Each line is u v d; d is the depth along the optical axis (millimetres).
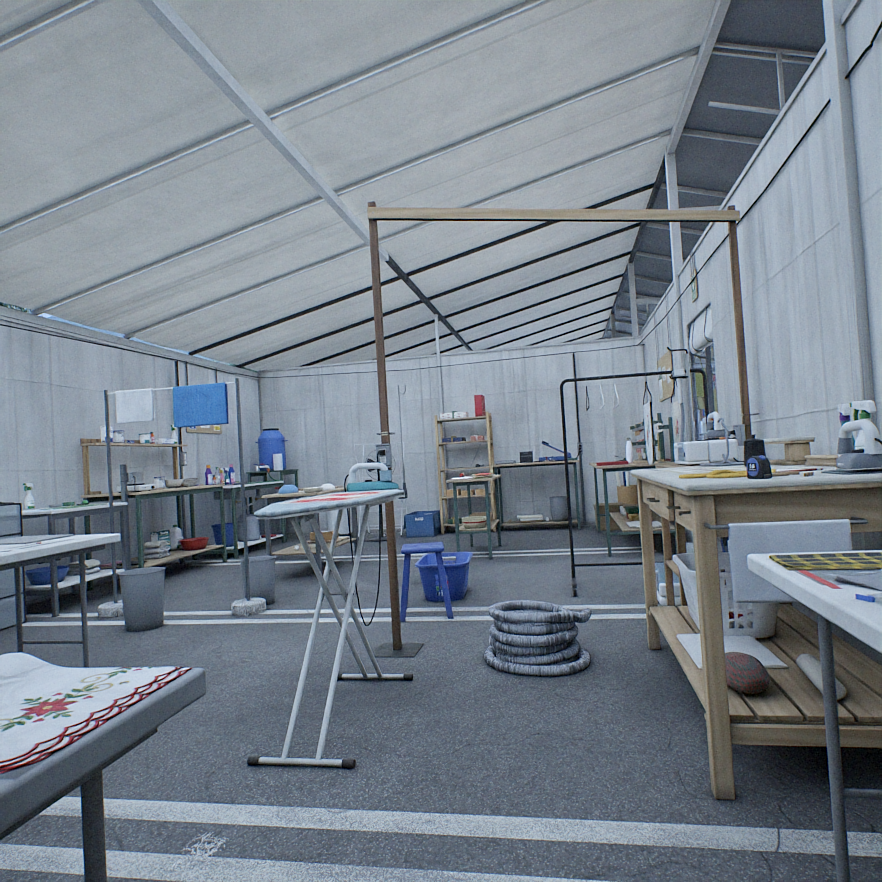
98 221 4573
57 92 3305
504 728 2373
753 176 3683
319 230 5728
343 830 1773
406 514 8623
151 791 2057
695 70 4748
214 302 6623
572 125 5207
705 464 3086
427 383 9222
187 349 7897
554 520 8500
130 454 6741
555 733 2305
